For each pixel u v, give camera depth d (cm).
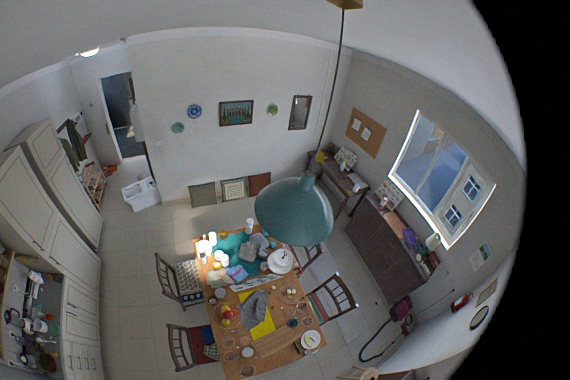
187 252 261.5
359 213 239.2
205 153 284.9
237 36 187.8
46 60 100.7
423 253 134.4
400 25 24.2
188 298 167.8
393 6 16.2
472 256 54.3
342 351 131.7
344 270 223.5
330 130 315.7
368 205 220.0
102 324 163.6
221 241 194.3
